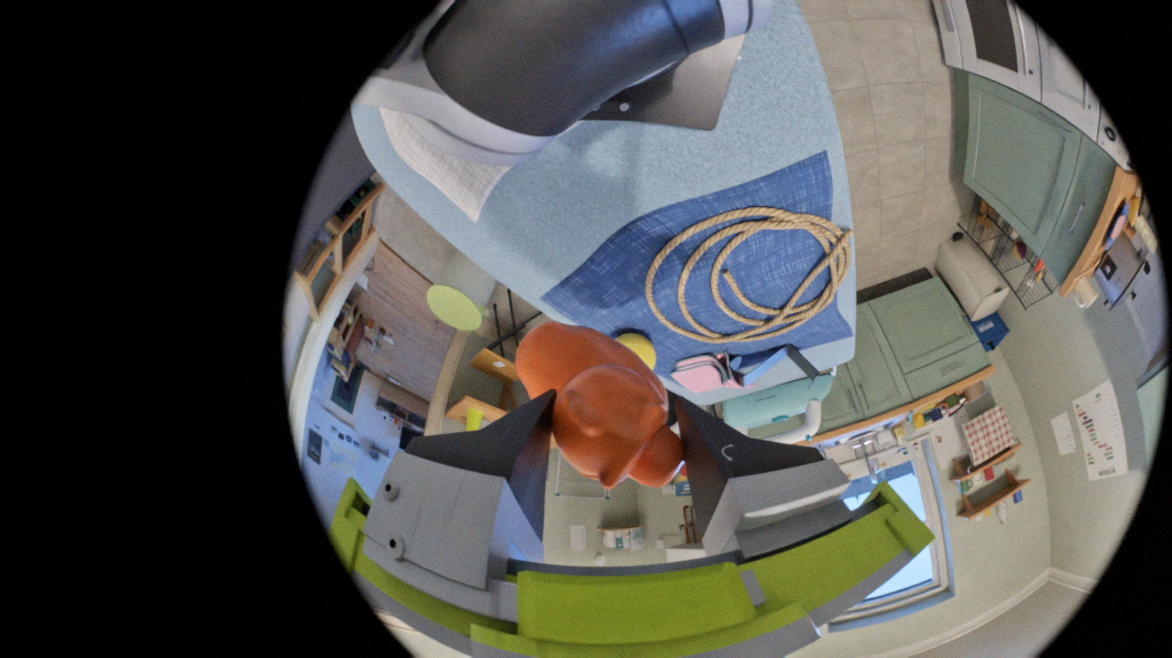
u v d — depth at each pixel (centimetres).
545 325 11.5
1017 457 102.5
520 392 151.8
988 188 65.8
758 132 15.7
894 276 161.3
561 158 14.5
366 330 83.1
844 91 64.8
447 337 139.5
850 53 50.1
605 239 21.9
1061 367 71.6
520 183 14.9
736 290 29.4
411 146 6.3
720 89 11.7
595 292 27.1
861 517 7.0
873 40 42.8
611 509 186.5
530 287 24.3
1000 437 106.1
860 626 97.9
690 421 9.6
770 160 17.8
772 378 53.7
